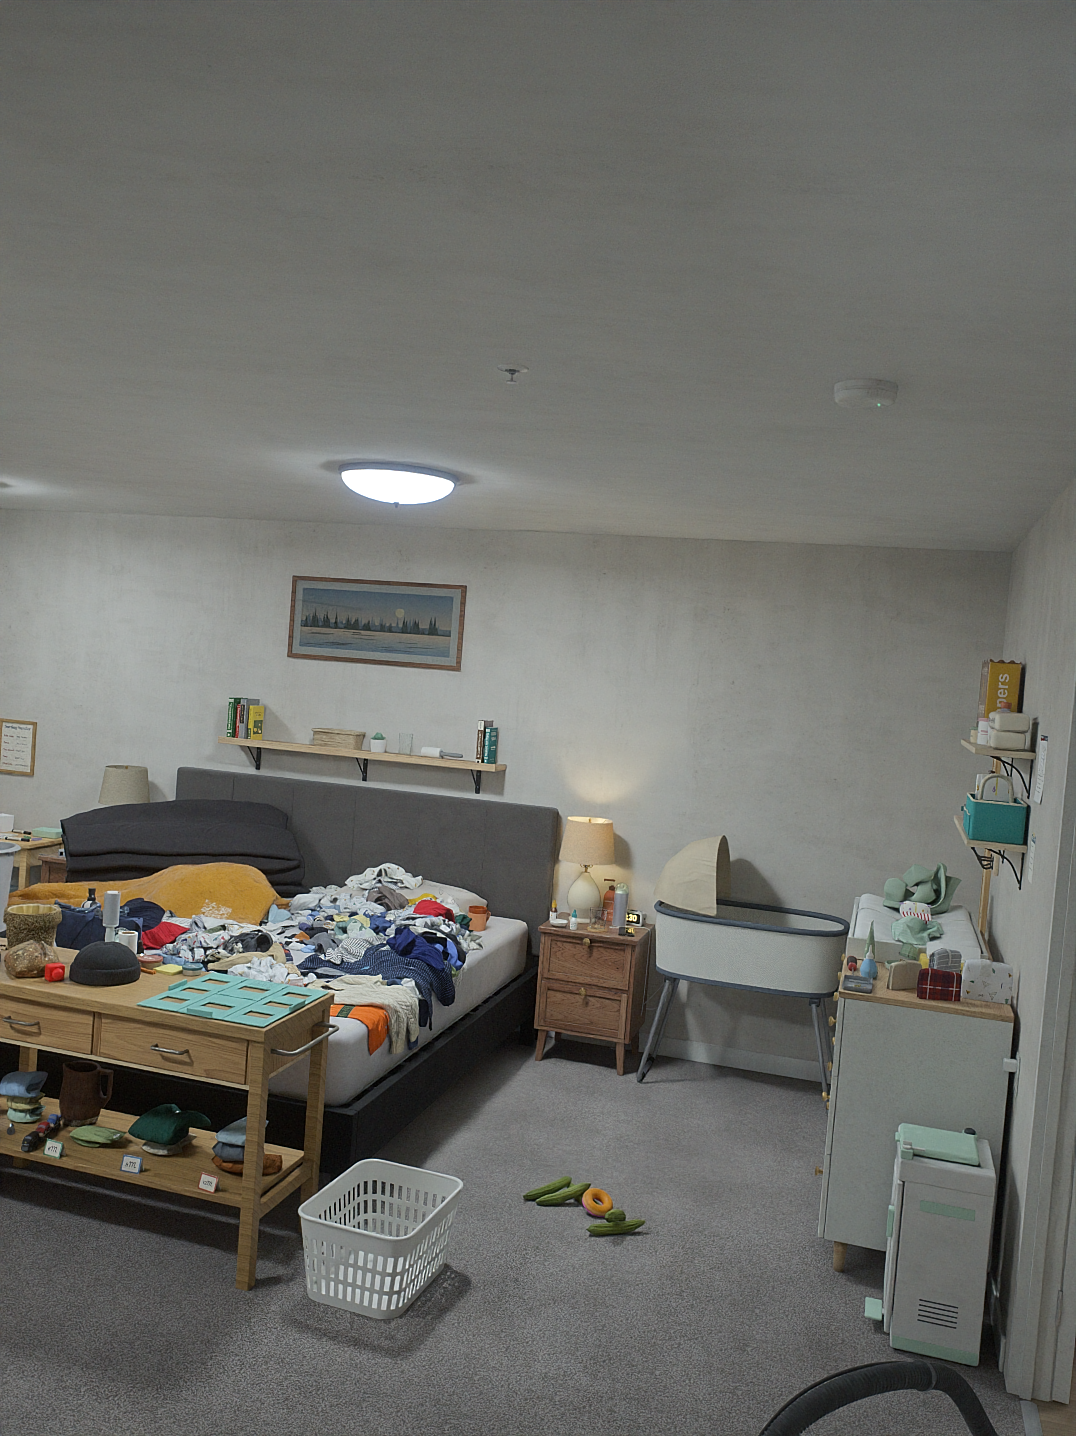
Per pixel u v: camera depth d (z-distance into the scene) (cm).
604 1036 534.8
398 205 174.0
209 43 131.1
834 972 506.0
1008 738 372.9
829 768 542.8
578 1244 374.0
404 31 125.4
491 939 526.4
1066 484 351.6
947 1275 322.5
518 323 229.4
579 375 266.2
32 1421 270.8
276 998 355.7
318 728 606.2
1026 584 446.4
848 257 181.0
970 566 523.8
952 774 527.7
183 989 358.5
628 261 190.2
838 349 230.3
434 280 207.2
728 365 248.1
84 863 533.3
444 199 170.4
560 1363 309.2
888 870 536.3
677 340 232.6
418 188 167.1
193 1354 300.8
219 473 464.3
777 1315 340.9
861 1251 383.8
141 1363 295.5
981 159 144.8
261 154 159.7
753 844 553.3
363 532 606.4
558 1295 342.6
